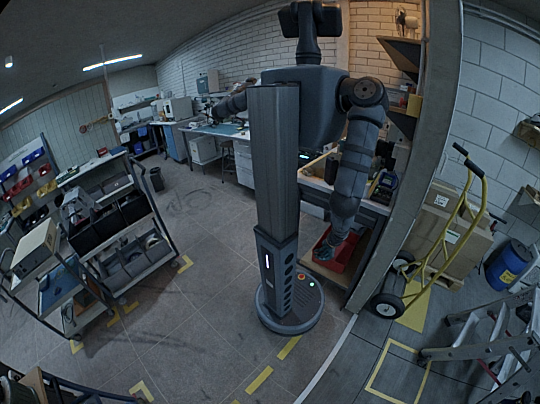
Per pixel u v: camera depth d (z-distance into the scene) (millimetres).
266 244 661
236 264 1575
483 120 854
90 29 782
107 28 957
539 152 517
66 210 1083
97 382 582
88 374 598
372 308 1108
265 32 1669
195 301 1273
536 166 580
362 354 917
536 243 702
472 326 642
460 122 1017
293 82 402
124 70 2964
